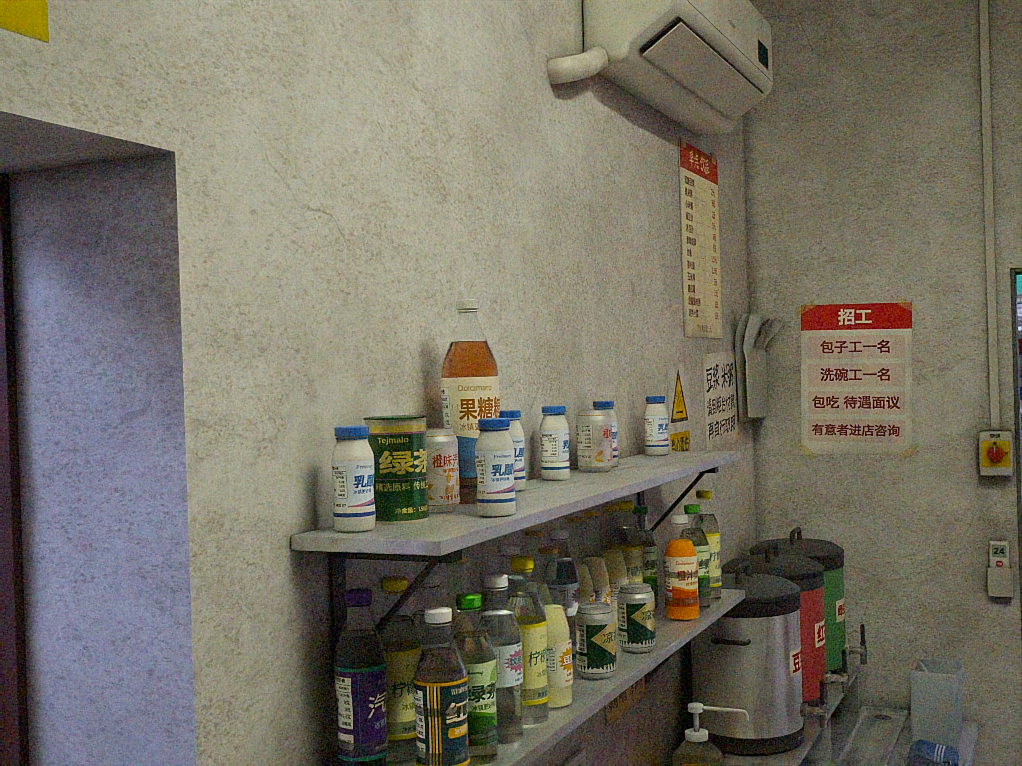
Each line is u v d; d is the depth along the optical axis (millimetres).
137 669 1301
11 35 1071
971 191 3339
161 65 1250
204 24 1315
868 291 3462
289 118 1456
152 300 1282
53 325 1344
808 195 3529
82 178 1321
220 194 1332
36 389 1357
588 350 2361
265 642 1384
